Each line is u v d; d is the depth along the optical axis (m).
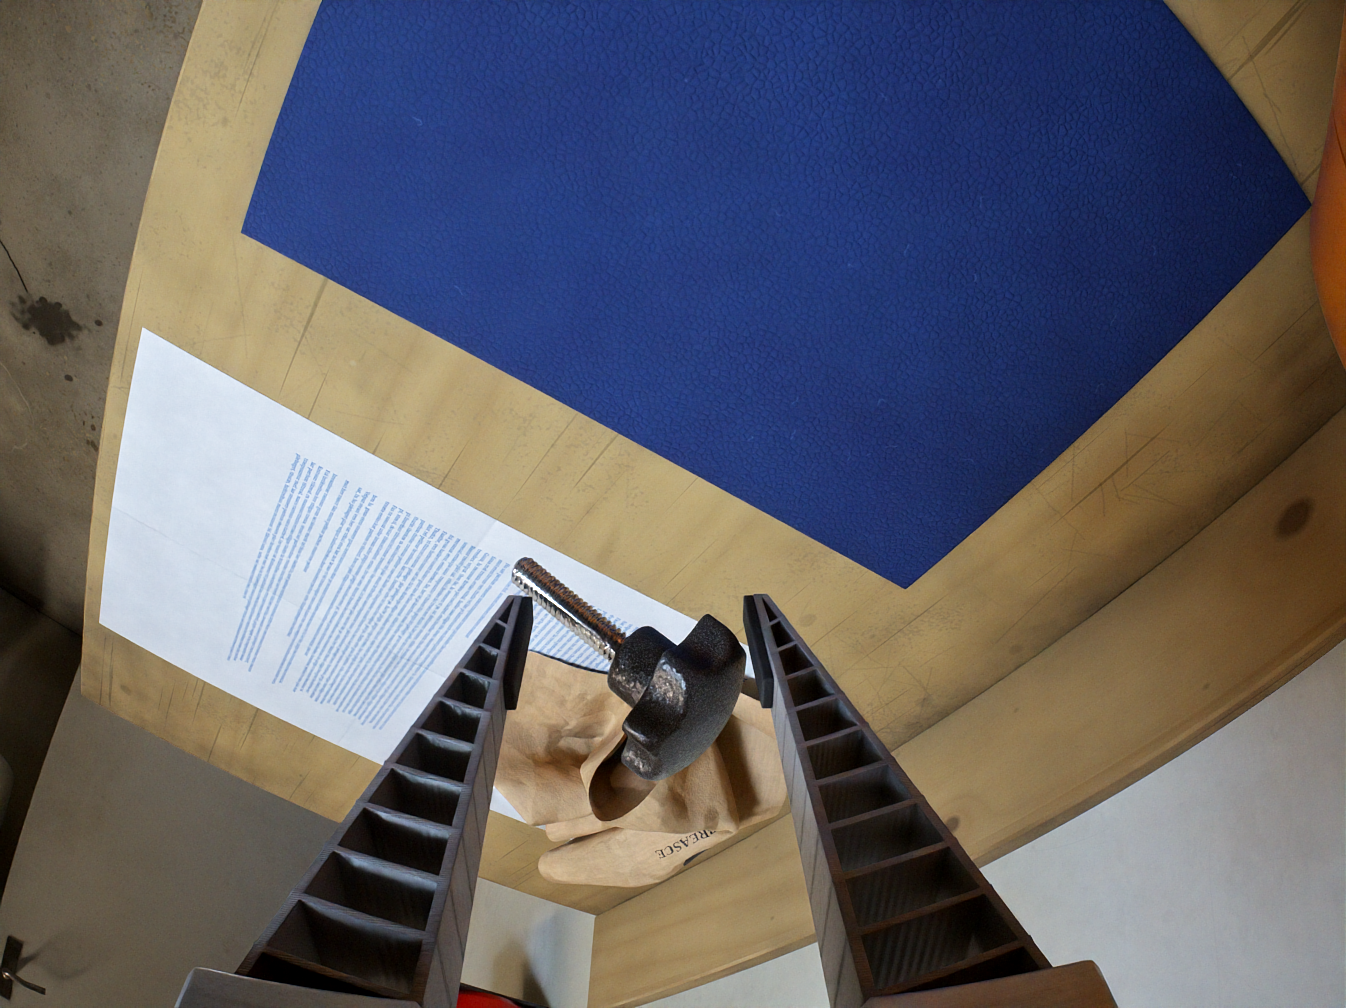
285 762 0.684
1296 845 0.337
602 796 0.524
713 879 0.717
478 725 0.142
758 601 0.182
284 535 0.487
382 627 0.539
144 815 1.919
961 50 0.286
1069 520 0.445
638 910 0.794
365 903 0.108
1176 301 0.346
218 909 1.912
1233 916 0.352
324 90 0.307
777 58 0.296
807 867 0.120
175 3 1.077
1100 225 0.327
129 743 1.992
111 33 1.096
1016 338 0.368
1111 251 0.334
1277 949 0.319
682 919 0.729
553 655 0.545
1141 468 0.417
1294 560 0.377
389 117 0.316
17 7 1.035
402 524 0.474
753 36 0.291
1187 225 0.320
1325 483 0.373
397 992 0.085
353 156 0.327
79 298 1.450
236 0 0.282
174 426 0.434
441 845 0.113
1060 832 0.480
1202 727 0.397
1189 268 0.334
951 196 0.326
